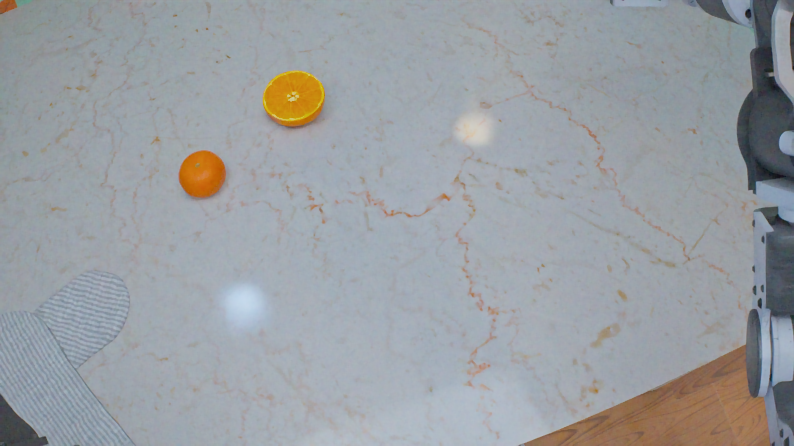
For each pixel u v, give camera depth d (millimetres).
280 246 620
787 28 257
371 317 588
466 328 585
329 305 593
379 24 760
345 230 629
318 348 574
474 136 684
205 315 585
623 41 759
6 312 577
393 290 601
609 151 680
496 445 535
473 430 541
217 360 565
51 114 695
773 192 319
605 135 690
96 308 580
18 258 606
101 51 742
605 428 1309
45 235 620
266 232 627
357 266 612
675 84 729
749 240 632
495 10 776
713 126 702
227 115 693
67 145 674
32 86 717
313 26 758
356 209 640
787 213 304
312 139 679
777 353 311
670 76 735
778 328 317
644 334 583
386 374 564
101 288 590
